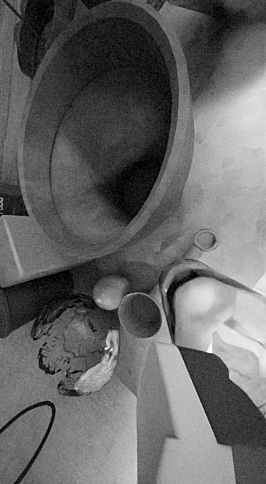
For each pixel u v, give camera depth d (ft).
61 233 0.389
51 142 0.405
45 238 0.351
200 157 0.508
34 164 0.396
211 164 0.493
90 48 0.253
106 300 0.580
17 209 0.697
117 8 0.185
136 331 0.589
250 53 0.401
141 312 0.680
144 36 0.189
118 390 0.974
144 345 0.748
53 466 0.614
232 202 0.477
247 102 0.422
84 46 0.251
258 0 0.373
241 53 0.411
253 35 0.391
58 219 0.428
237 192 0.466
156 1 0.396
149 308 0.668
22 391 0.816
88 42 0.244
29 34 0.575
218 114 0.463
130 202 0.657
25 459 0.607
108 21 0.203
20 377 0.871
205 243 0.536
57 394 0.855
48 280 0.840
